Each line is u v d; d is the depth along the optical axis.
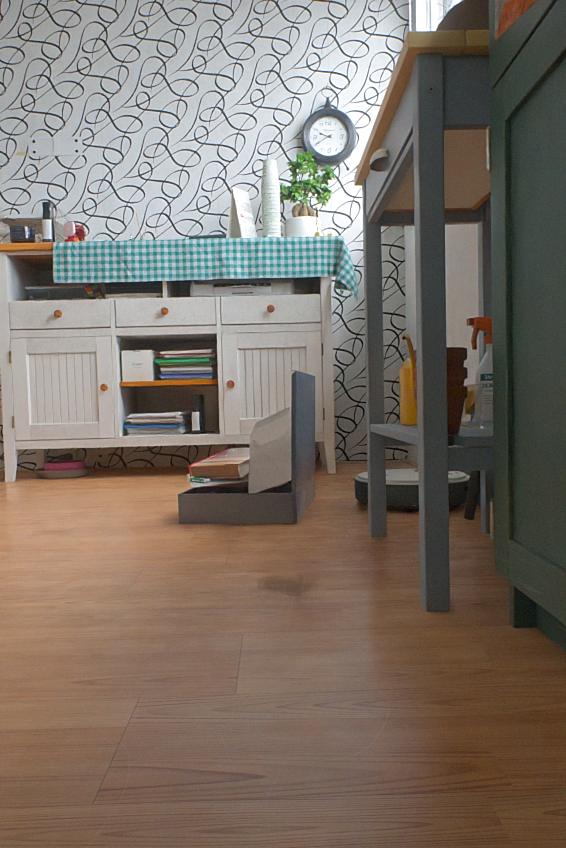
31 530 1.713
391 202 1.414
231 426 2.830
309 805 0.524
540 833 0.484
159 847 0.479
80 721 0.673
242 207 2.823
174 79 3.195
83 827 0.504
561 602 0.706
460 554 1.337
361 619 0.960
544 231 0.743
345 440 3.291
